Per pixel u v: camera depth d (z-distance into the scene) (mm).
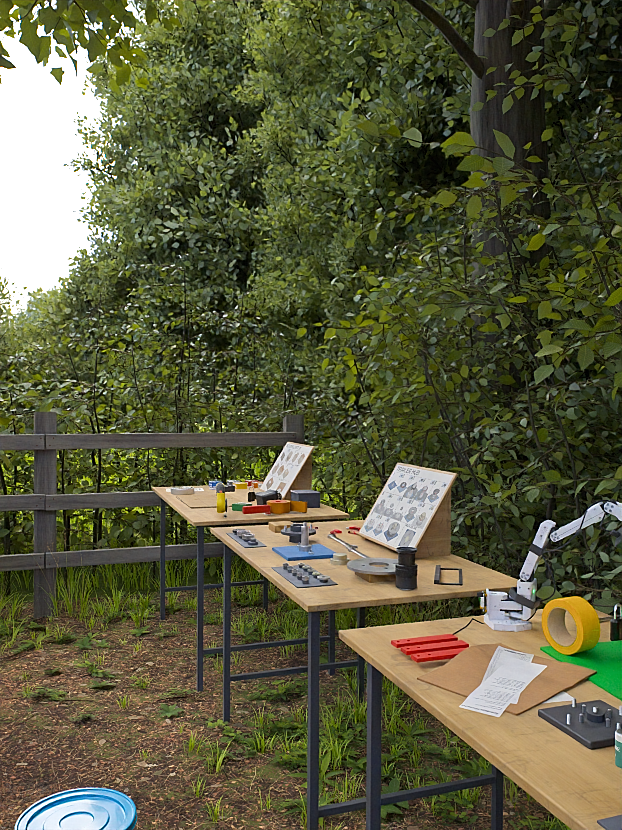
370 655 1537
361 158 9578
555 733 1182
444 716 1249
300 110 12118
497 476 3704
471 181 2592
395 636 1660
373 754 1624
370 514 2836
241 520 3243
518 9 4493
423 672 1442
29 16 6118
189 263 16646
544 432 3096
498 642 1623
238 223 15974
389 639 1639
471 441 4354
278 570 2272
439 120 9200
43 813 1792
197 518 3266
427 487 2586
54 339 19015
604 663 1486
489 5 4639
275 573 2250
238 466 5150
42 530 4353
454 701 1305
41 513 4350
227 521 3222
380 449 4680
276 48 12017
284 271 15283
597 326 2321
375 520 2774
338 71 11098
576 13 2382
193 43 17901
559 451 2999
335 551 2579
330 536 2811
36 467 4337
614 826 918
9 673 3461
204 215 19172
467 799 2335
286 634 3833
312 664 1992
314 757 1998
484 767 2540
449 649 1536
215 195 17024
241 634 3965
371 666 1620
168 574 4938
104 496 4431
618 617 1652
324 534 2901
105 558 4438
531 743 1147
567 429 3190
